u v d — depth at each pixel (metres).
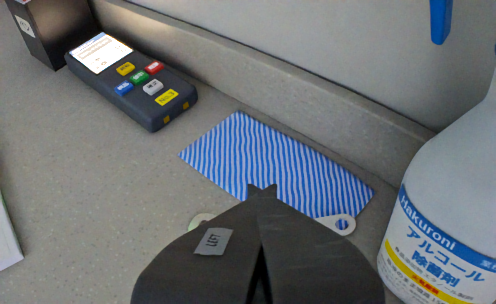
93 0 0.534
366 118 0.270
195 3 0.392
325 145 0.326
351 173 0.301
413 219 0.178
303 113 0.329
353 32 0.257
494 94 0.122
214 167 0.351
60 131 0.451
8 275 0.334
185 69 0.450
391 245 0.208
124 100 0.418
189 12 0.409
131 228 0.334
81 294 0.303
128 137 0.412
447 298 0.175
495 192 0.131
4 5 0.777
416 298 0.199
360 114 0.273
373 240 0.257
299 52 0.315
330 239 0.079
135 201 0.353
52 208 0.375
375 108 0.265
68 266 0.325
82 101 0.477
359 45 0.259
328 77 0.303
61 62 0.540
